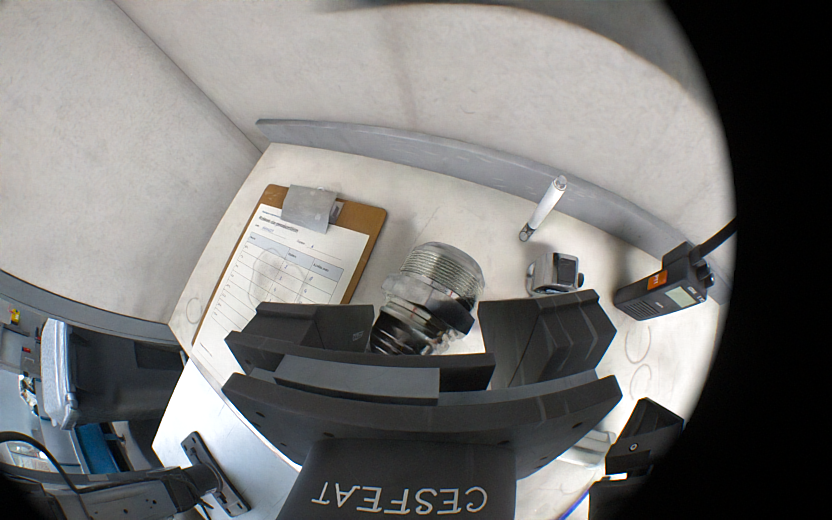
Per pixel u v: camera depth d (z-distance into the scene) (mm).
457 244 258
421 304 125
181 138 431
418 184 309
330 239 327
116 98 288
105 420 753
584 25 54
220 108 470
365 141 326
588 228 183
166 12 211
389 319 141
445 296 125
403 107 247
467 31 126
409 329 129
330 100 299
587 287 164
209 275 404
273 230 376
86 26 168
